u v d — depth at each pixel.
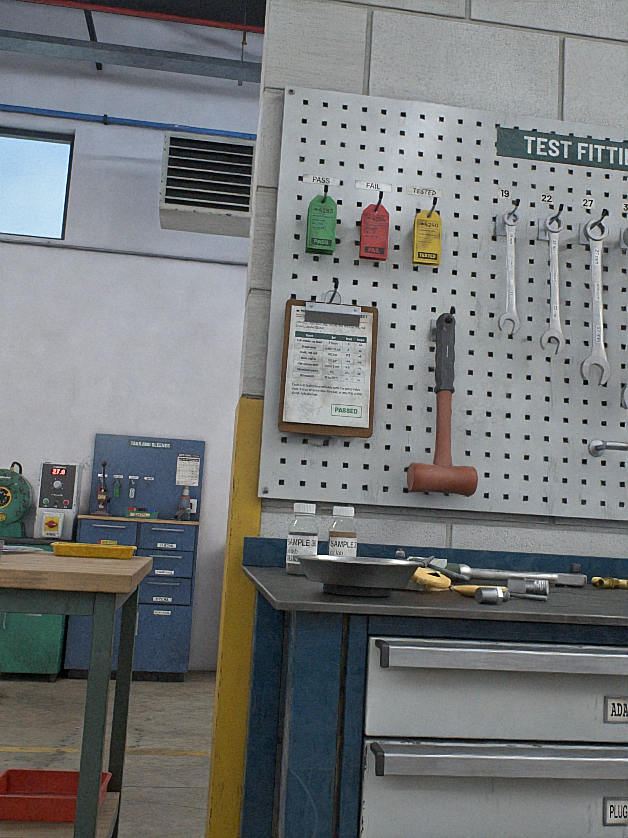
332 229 1.485
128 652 2.261
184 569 4.982
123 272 5.629
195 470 5.503
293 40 1.600
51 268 5.566
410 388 1.548
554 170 1.619
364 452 1.498
